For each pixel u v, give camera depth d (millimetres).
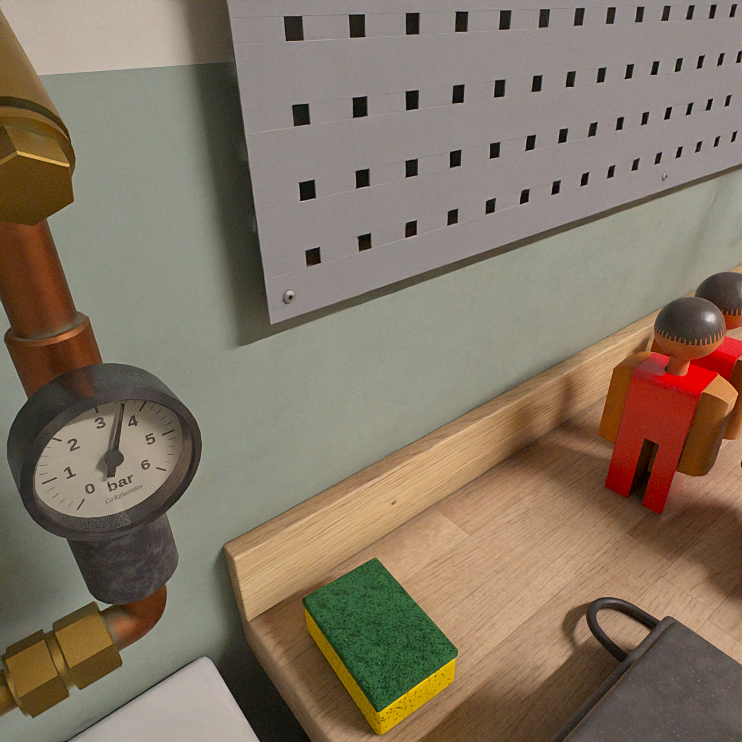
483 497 542
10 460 178
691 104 573
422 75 332
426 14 318
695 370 478
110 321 299
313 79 292
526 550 487
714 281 488
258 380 374
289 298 334
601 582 458
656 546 487
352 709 379
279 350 374
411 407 485
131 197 281
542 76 394
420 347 461
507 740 360
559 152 438
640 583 456
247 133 282
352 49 299
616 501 533
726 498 532
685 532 499
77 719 392
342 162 322
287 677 400
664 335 451
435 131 355
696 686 297
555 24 382
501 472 571
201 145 292
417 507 519
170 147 283
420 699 371
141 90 265
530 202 440
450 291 457
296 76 286
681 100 517
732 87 565
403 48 317
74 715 389
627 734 278
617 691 297
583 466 575
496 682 391
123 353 310
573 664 401
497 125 386
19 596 328
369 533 488
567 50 399
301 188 337
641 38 445
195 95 281
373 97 318
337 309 391
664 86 491
